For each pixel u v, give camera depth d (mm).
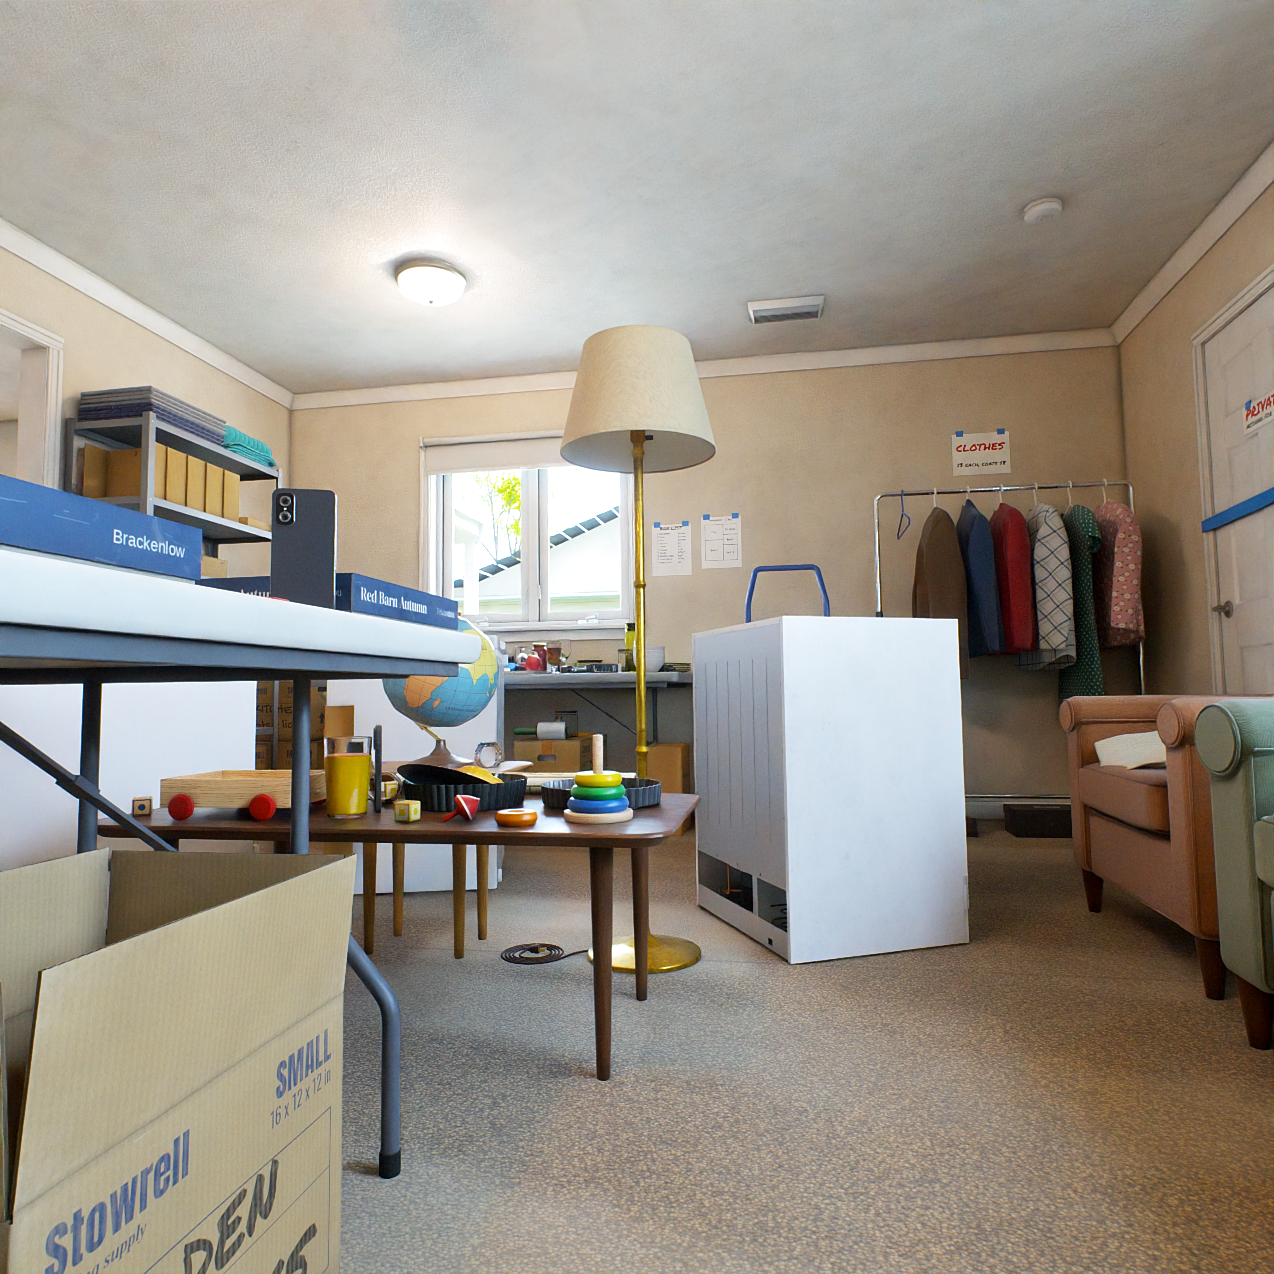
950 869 2126
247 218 3158
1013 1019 1643
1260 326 2990
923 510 4357
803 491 4473
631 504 4624
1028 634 3654
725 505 4541
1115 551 3621
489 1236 1004
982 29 2298
